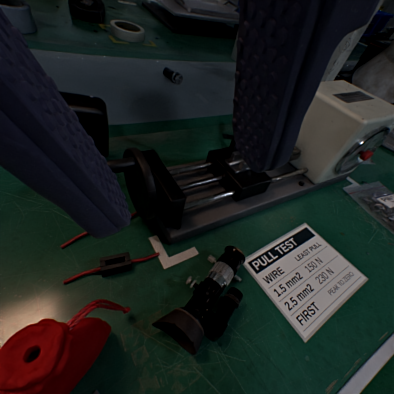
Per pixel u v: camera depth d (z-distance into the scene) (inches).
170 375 9.01
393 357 44.27
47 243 11.34
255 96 2.67
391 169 23.33
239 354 9.94
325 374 10.23
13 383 5.14
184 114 22.56
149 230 12.95
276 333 10.81
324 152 16.31
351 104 15.36
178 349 9.58
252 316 11.06
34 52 23.61
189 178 15.24
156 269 11.55
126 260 10.87
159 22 40.33
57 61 23.58
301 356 10.44
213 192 14.83
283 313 11.44
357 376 10.47
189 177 15.30
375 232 16.83
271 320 11.14
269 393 9.35
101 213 2.49
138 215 13.47
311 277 13.13
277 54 2.11
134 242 12.27
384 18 70.63
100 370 8.72
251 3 2.18
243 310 11.14
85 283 10.48
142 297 10.56
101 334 7.68
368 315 12.46
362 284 13.59
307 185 17.45
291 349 10.53
